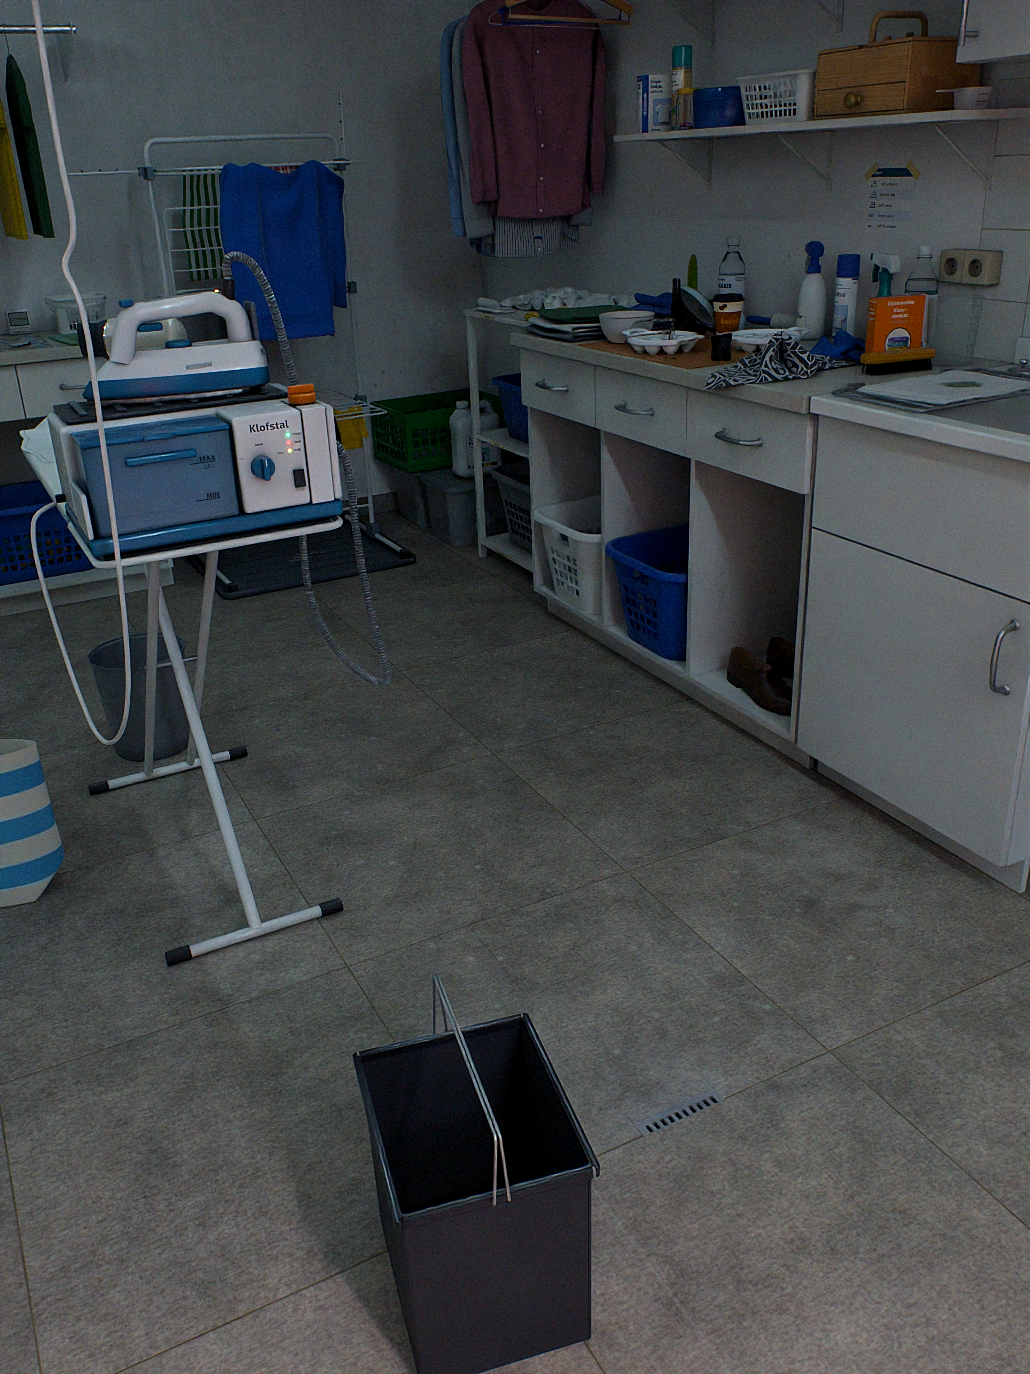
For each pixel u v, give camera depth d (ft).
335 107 14.304
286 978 7.053
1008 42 6.992
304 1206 5.496
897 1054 6.246
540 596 13.032
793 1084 6.078
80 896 7.954
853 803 8.646
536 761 9.461
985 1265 5.054
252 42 13.631
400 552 14.337
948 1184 5.454
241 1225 5.411
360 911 7.657
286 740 10.001
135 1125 6.010
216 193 13.367
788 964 6.974
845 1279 5.020
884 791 8.128
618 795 8.903
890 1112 5.874
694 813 8.613
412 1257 4.325
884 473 7.451
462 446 14.570
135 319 5.644
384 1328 4.900
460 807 8.837
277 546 15.144
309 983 6.999
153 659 7.670
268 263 12.342
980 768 7.282
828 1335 4.787
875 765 8.151
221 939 7.313
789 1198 5.419
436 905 7.683
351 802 8.977
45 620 12.995
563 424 11.838
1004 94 8.194
